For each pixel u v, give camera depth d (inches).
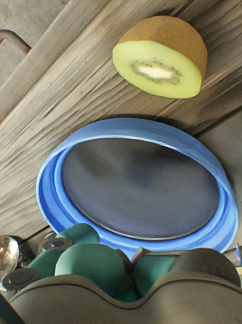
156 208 13.15
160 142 9.58
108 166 12.26
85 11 10.53
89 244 5.74
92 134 10.09
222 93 9.66
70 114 11.34
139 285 6.00
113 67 9.88
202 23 8.55
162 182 12.18
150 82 8.74
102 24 9.12
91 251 5.56
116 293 6.12
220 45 8.81
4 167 13.85
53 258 8.24
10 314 3.36
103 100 10.69
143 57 7.91
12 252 16.73
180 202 12.69
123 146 11.55
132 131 9.81
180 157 11.34
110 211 13.93
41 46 11.63
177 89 8.50
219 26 8.51
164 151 11.32
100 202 13.69
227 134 10.54
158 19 7.68
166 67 7.87
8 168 13.83
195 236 13.47
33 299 3.81
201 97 9.89
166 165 11.66
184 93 8.53
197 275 3.93
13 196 14.99
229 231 12.04
